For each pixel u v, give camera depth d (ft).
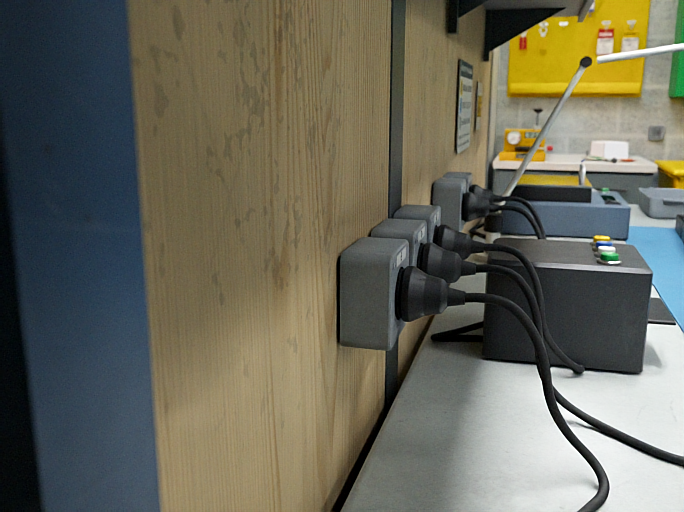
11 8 0.325
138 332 0.450
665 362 2.324
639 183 9.957
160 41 0.765
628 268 2.149
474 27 4.272
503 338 2.297
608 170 10.002
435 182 2.890
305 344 1.347
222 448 0.996
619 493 1.542
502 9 4.894
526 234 4.588
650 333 2.617
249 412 1.088
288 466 1.293
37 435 0.361
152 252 0.776
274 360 1.183
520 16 4.880
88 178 0.389
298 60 1.204
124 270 0.430
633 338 2.181
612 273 2.154
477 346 2.471
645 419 1.904
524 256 2.098
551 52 11.629
